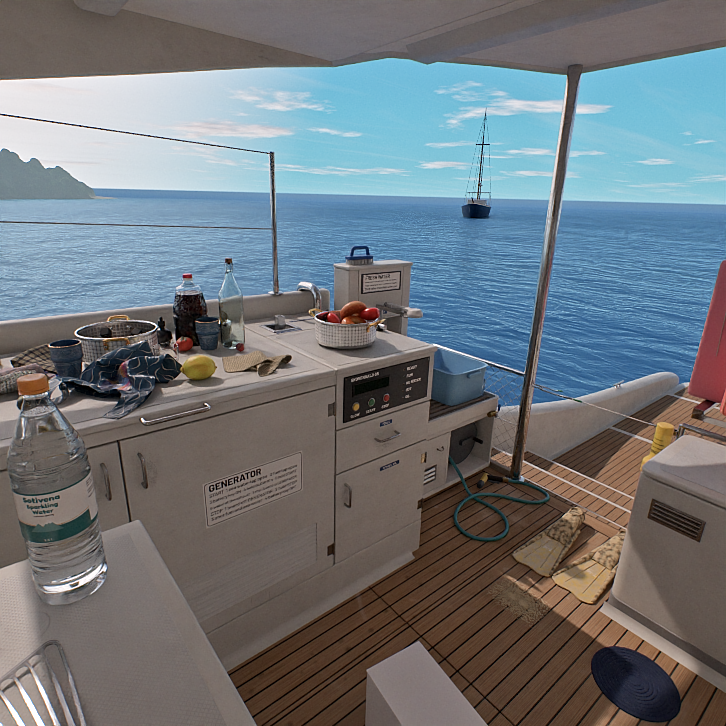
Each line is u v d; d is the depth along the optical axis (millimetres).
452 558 2074
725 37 1668
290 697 1473
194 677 553
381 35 1752
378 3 1473
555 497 2535
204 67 1780
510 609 1820
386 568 1992
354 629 1714
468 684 1529
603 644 1685
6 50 1427
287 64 1975
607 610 1820
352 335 1694
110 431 1143
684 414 5493
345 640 1670
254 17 1616
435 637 1692
